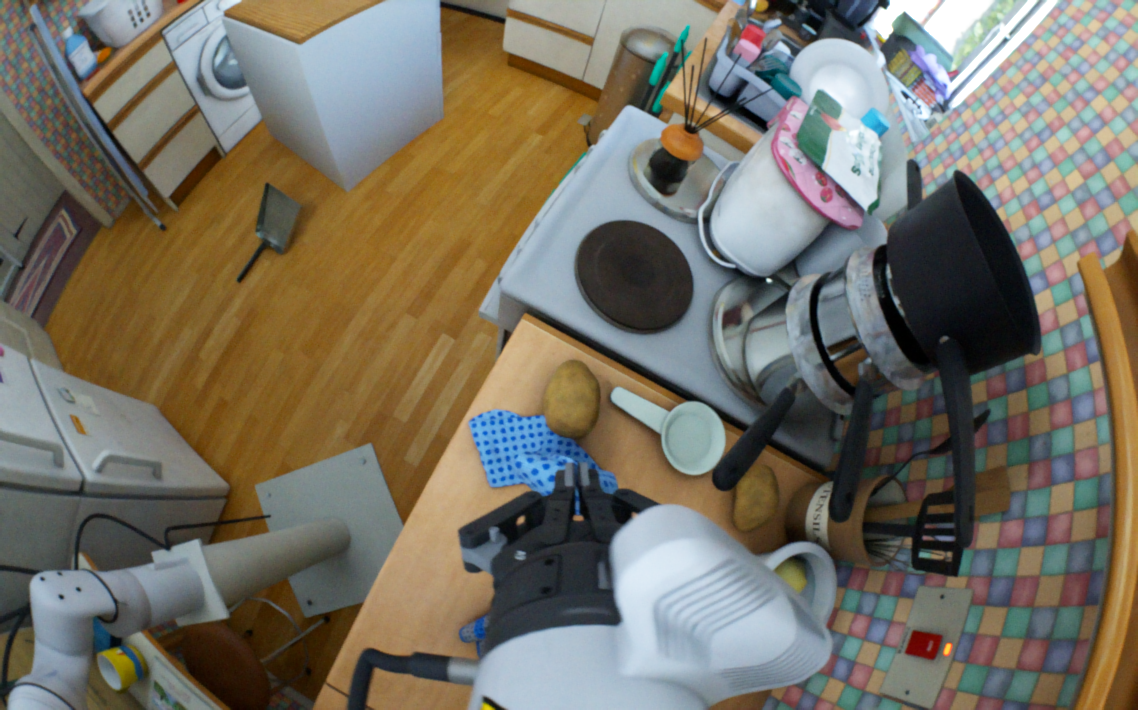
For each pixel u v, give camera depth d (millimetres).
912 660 228
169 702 259
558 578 117
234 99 1291
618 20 1455
